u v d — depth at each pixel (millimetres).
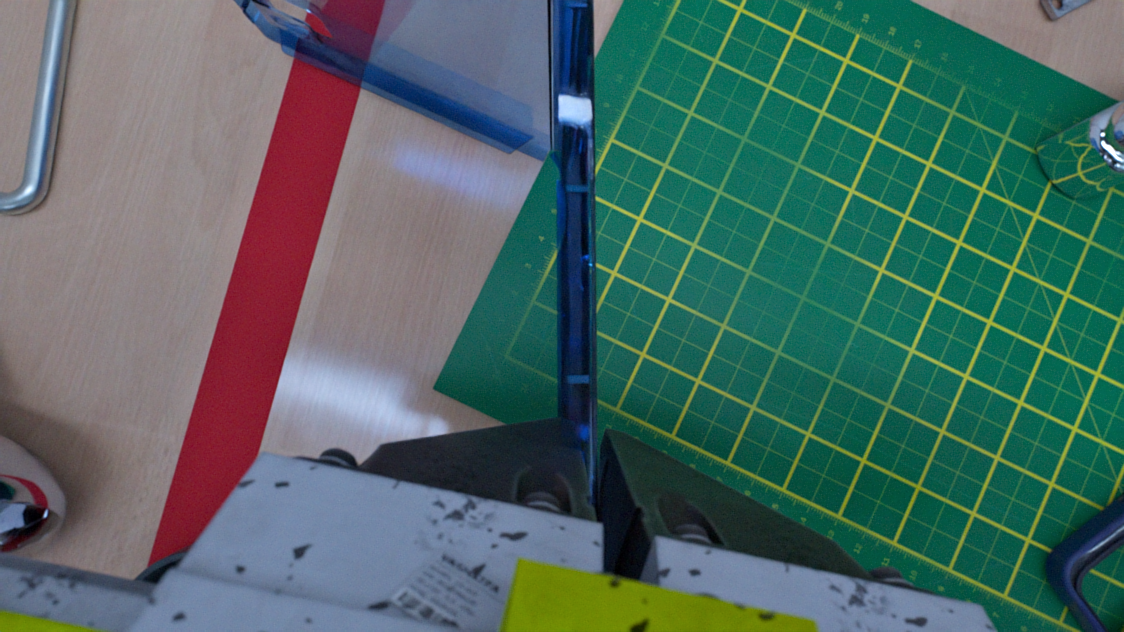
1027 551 304
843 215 311
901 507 303
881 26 317
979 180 314
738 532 104
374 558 77
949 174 313
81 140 305
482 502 88
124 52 308
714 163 310
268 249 304
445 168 309
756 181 310
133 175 304
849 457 304
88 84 306
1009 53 318
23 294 300
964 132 315
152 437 298
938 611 89
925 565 302
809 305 307
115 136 305
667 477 125
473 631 70
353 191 307
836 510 302
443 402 303
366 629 68
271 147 307
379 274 305
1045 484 306
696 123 311
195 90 308
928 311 309
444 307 305
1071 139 295
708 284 307
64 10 301
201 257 303
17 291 300
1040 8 323
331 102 309
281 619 66
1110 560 305
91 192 303
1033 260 312
